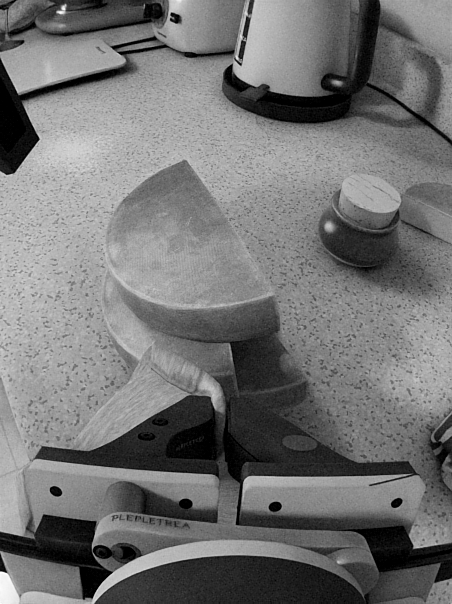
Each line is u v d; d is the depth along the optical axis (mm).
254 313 210
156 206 264
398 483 97
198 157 487
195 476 97
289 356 259
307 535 82
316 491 96
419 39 562
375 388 318
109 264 238
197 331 220
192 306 209
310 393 313
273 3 459
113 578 71
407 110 611
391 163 509
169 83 611
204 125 534
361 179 371
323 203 448
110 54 638
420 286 385
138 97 578
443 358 337
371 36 430
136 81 613
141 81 613
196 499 95
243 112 561
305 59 499
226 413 161
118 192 442
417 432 297
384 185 370
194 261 227
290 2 450
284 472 101
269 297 206
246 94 509
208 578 63
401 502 98
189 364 174
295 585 63
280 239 410
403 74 603
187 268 225
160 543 77
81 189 443
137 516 80
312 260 396
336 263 395
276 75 519
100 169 466
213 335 220
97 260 382
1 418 1234
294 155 502
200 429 145
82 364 317
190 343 233
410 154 529
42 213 418
